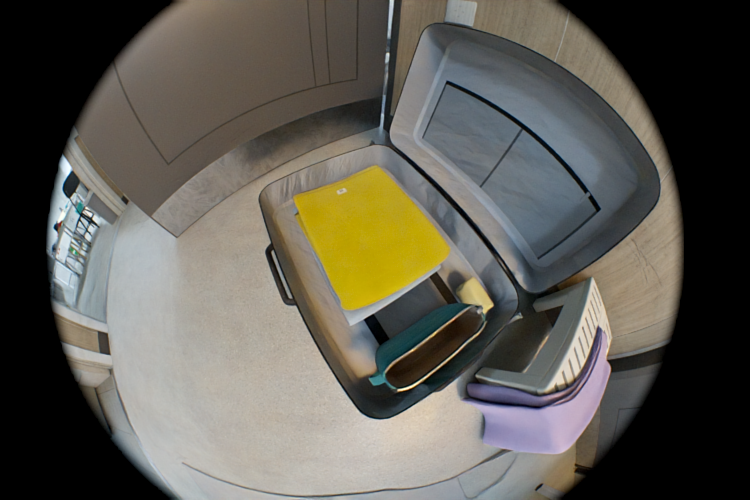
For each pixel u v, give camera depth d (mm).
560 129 152
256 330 353
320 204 408
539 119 181
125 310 290
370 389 290
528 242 315
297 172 405
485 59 184
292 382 309
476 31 108
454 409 280
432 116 394
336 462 216
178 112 192
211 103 247
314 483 171
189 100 193
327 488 164
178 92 150
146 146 174
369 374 304
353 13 199
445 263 406
